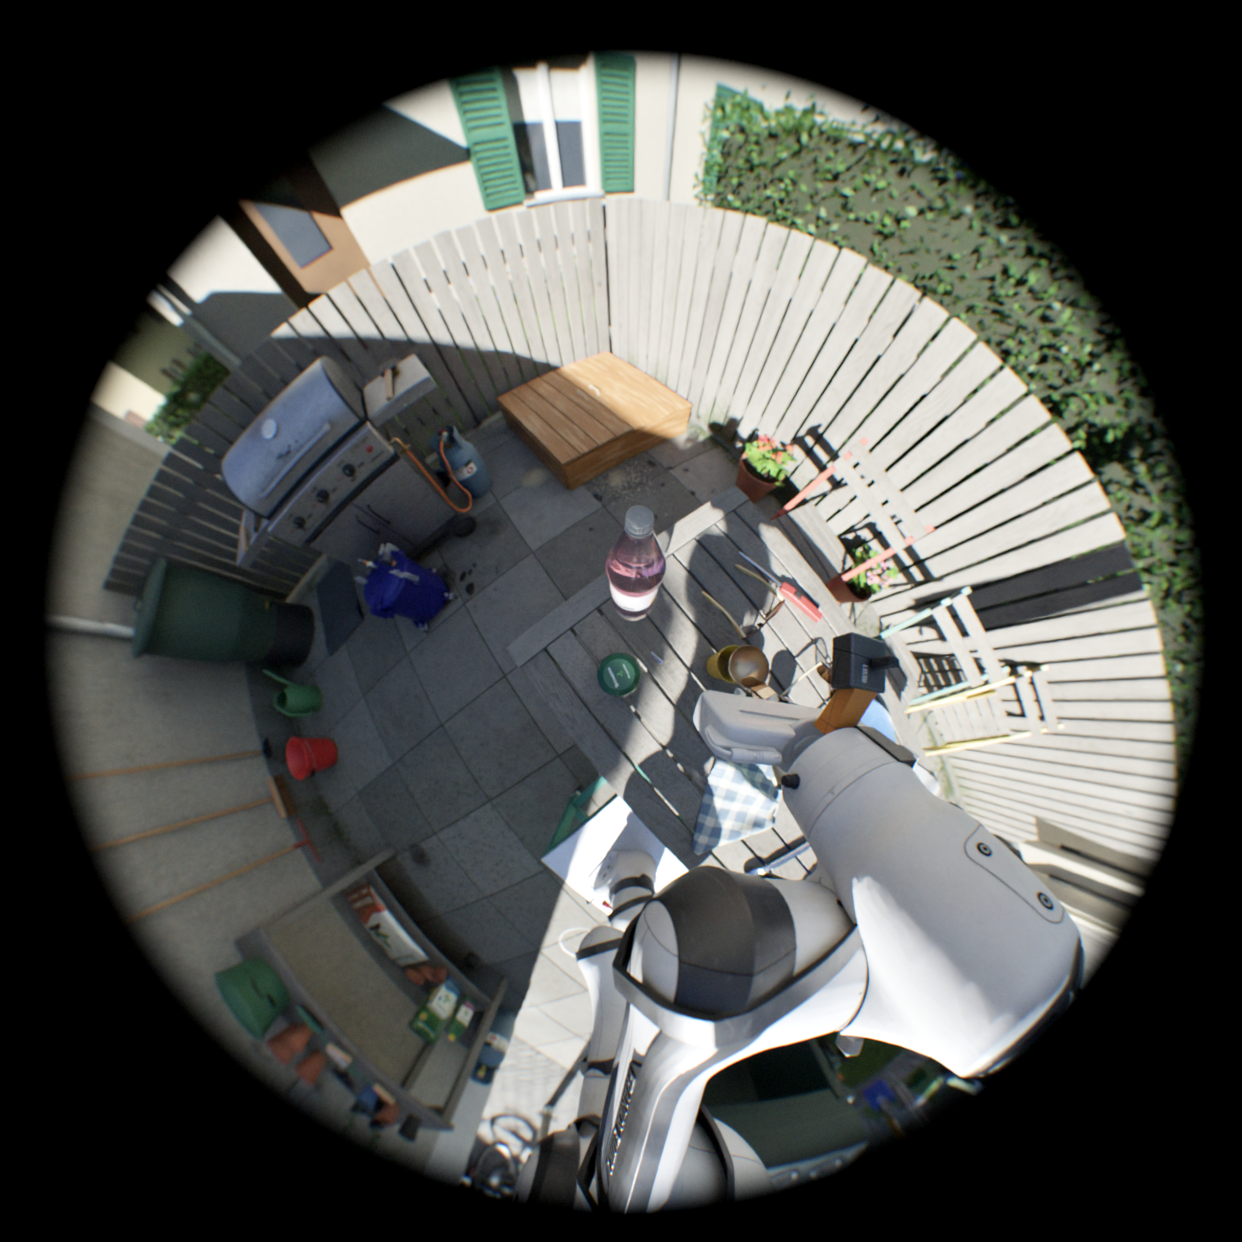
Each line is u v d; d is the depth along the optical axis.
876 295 0.348
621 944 0.093
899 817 0.080
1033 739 0.514
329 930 0.603
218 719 0.686
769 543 0.611
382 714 1.249
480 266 0.651
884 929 0.051
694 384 1.330
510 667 1.299
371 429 0.604
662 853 0.628
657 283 0.873
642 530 0.261
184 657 0.493
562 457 1.255
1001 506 0.433
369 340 0.662
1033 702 0.479
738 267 0.575
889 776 0.102
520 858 1.115
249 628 0.845
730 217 0.398
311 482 0.565
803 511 0.926
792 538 0.904
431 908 1.019
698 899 0.092
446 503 1.184
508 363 1.286
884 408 0.625
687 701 0.547
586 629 0.575
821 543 0.900
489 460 1.548
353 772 1.175
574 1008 0.873
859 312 0.433
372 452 0.671
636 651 0.566
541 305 1.021
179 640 0.447
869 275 0.312
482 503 1.479
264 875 0.511
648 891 0.484
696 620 0.577
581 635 0.573
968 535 0.600
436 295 0.674
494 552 1.414
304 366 0.532
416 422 1.245
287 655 1.157
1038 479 0.281
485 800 1.174
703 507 0.628
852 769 0.120
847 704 0.155
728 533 0.615
